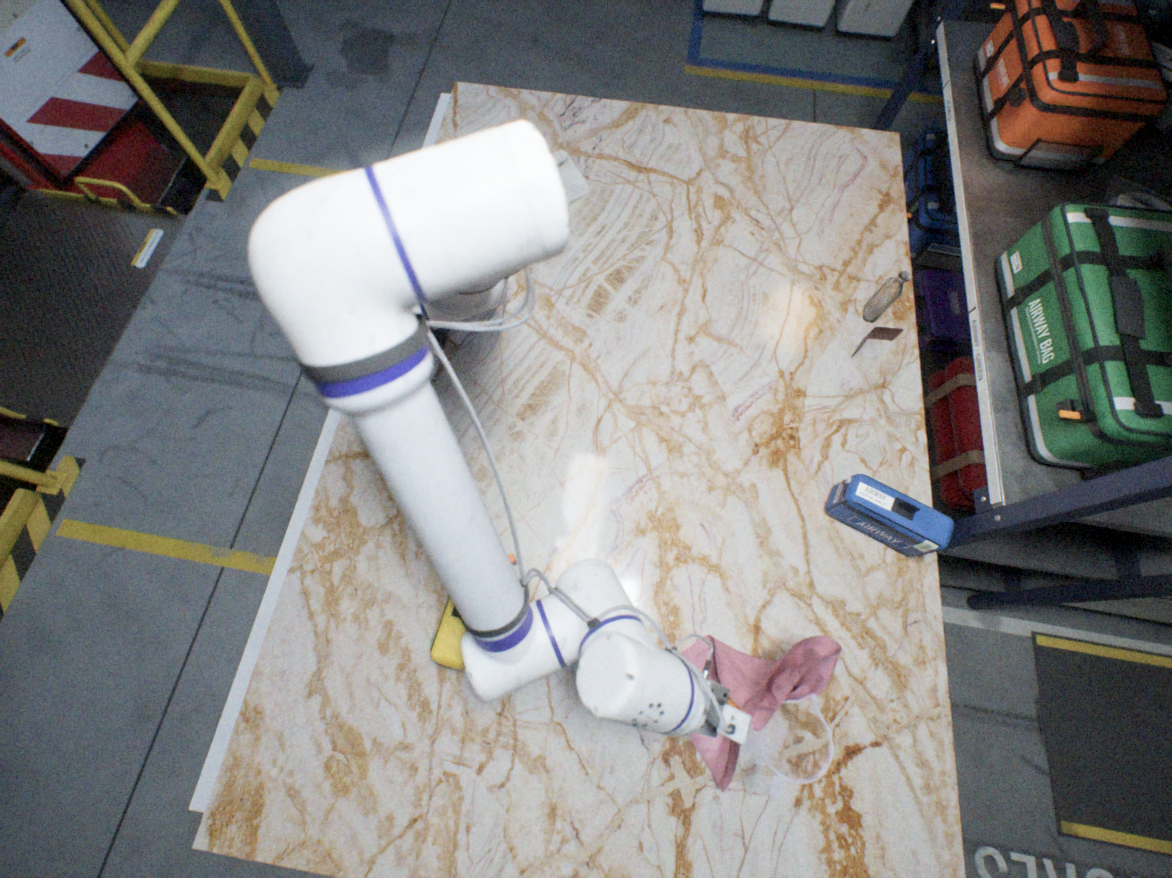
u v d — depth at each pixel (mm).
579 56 2833
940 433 1441
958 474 1345
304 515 1136
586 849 923
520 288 1345
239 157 2560
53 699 1712
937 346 1556
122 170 2844
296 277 425
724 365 1268
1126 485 781
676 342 1290
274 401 2096
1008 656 1772
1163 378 898
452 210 436
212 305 2256
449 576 634
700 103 2709
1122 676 1747
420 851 921
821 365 1269
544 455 1184
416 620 1058
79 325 2218
